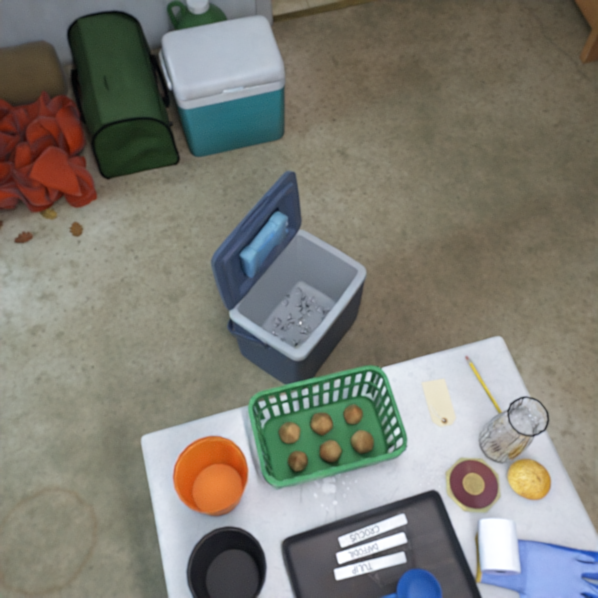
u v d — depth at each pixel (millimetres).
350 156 2619
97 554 1991
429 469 1353
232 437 1377
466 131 2673
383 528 1299
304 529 1302
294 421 1388
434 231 2475
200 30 2416
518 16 2930
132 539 2008
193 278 2383
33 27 2624
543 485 1312
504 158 2617
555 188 2558
